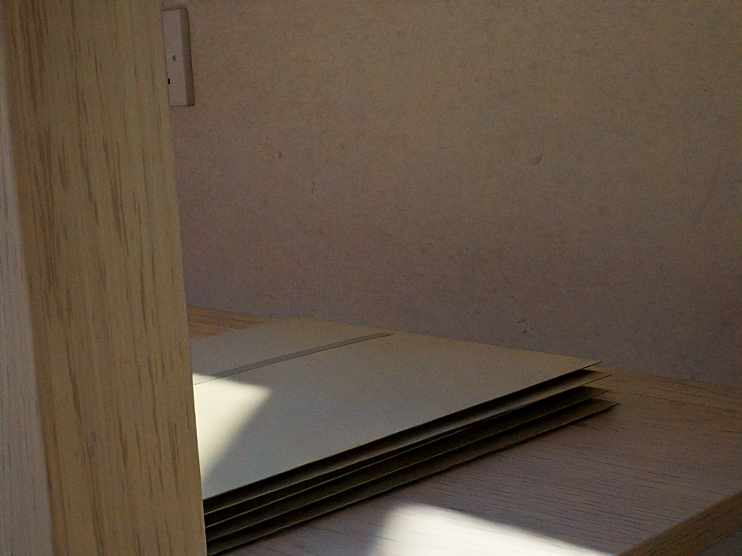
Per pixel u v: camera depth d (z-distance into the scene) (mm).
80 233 302
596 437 633
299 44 1039
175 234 322
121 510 317
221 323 971
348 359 706
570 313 889
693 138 800
